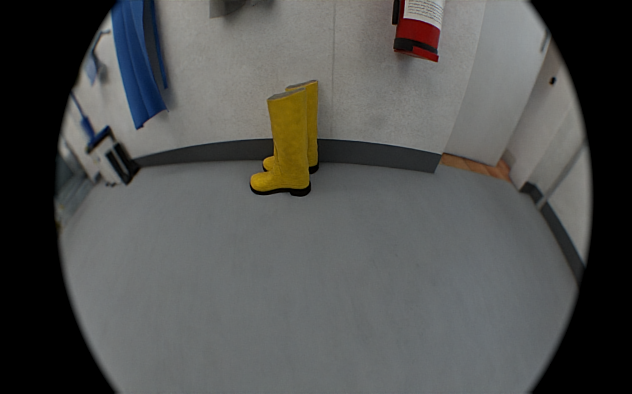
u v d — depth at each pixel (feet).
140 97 1.242
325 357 0.974
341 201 2.059
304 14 1.176
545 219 1.544
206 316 1.079
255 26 1.241
